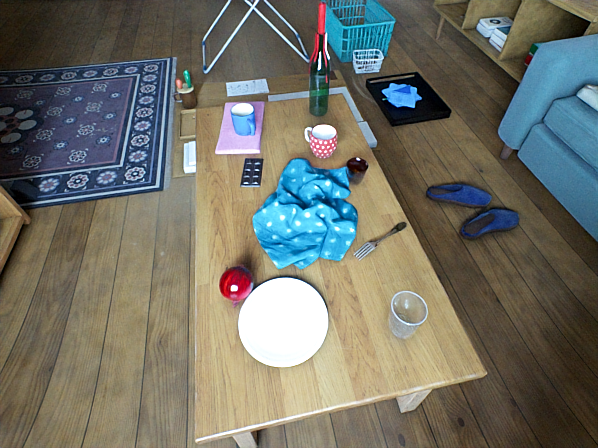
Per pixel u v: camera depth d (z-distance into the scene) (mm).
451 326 833
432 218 1621
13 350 1244
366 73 2487
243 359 784
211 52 2693
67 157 1891
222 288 831
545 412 1118
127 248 1516
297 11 3208
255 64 2576
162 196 1714
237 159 1223
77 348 1241
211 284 905
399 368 772
